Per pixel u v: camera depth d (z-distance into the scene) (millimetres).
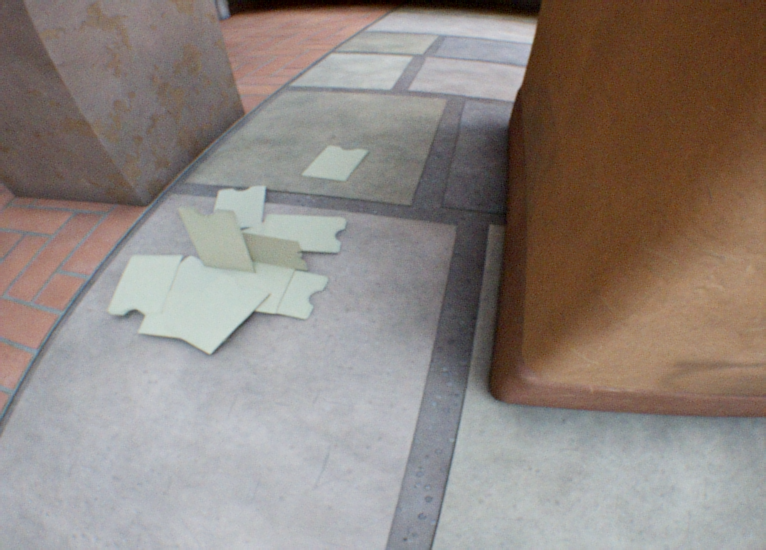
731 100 71
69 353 321
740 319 127
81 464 251
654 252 114
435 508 254
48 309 354
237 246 353
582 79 203
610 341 163
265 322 356
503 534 236
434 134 580
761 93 62
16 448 249
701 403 237
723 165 79
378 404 308
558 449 281
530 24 1186
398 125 595
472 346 349
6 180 442
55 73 263
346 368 328
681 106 95
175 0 353
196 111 495
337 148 541
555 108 271
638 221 120
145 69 369
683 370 185
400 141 561
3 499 212
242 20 1213
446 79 735
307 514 245
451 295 385
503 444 285
